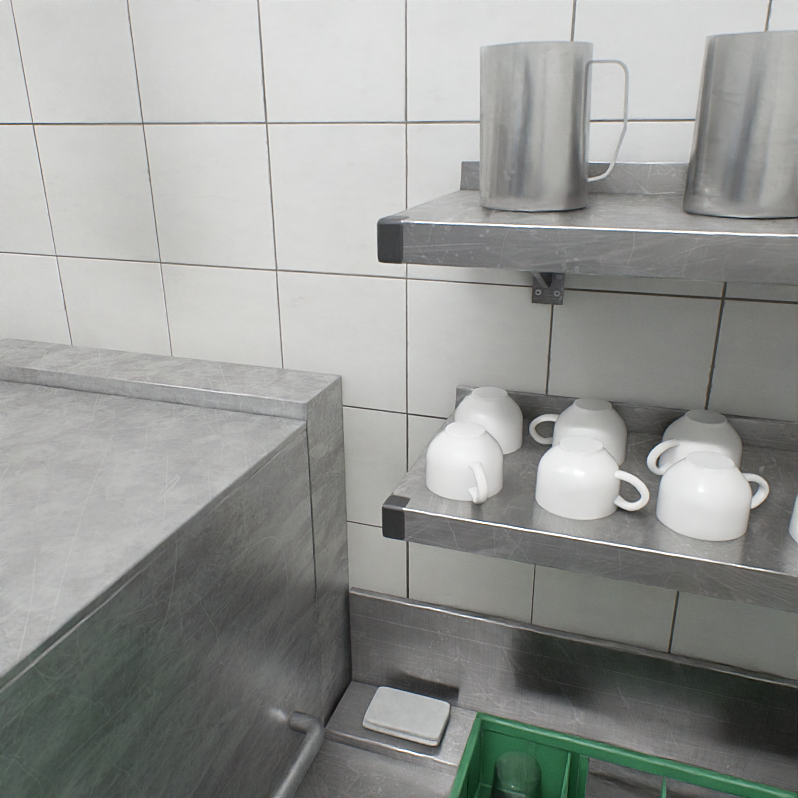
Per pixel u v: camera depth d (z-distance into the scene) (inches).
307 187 40.14
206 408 41.30
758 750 41.89
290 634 40.73
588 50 27.25
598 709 44.59
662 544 28.28
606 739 45.15
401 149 37.73
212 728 33.81
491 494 31.89
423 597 47.01
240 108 39.88
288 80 38.46
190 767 32.39
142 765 28.99
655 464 32.82
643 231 24.14
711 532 28.37
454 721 46.96
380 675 49.56
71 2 41.08
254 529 35.43
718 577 27.36
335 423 43.36
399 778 43.95
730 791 36.76
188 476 33.55
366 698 48.87
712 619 40.87
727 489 28.12
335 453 43.87
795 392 35.40
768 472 33.80
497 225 25.66
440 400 41.84
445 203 31.59
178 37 39.68
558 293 37.31
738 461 32.71
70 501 31.49
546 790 40.88
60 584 25.92
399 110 37.09
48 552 27.83
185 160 42.06
